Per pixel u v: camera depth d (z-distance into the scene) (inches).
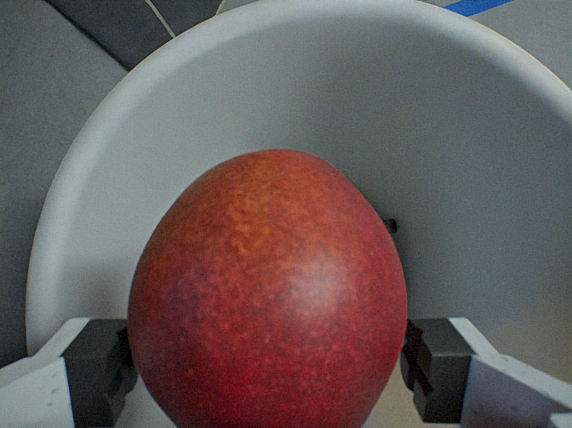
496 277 10.93
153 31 19.14
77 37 19.03
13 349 16.55
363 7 7.76
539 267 9.36
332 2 7.71
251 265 2.58
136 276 3.13
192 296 2.60
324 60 9.14
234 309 2.51
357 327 2.67
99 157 7.18
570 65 19.93
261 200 2.86
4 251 17.21
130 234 9.11
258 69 8.89
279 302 2.51
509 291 10.36
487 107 8.80
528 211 9.43
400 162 13.13
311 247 2.67
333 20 7.95
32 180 17.78
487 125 9.19
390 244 3.28
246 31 7.69
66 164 6.94
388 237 3.34
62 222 6.83
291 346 2.50
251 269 2.57
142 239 9.81
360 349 2.70
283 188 2.96
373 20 7.93
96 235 7.71
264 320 2.49
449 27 7.77
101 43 18.53
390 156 13.19
